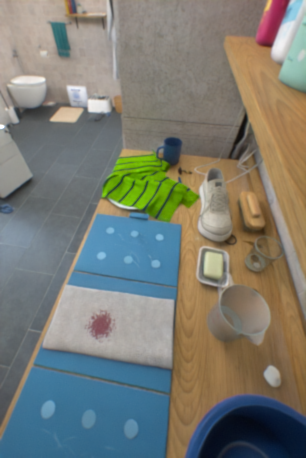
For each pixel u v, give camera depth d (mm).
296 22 361
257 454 363
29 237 1761
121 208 749
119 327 482
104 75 3186
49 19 2775
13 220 1880
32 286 1486
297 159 200
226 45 576
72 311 505
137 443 370
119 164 914
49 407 399
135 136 1033
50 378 428
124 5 677
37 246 1704
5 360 1201
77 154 2578
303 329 451
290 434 345
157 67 794
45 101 3637
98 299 522
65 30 2799
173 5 659
